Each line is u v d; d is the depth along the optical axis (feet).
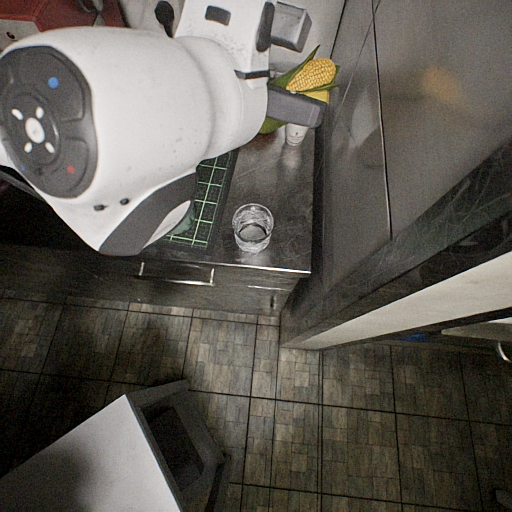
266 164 2.355
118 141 0.454
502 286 0.899
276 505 3.916
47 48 0.412
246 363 4.563
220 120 0.670
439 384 4.473
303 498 3.946
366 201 1.265
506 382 4.490
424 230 0.779
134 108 0.457
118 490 2.008
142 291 3.545
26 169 0.494
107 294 3.985
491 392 4.437
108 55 0.440
